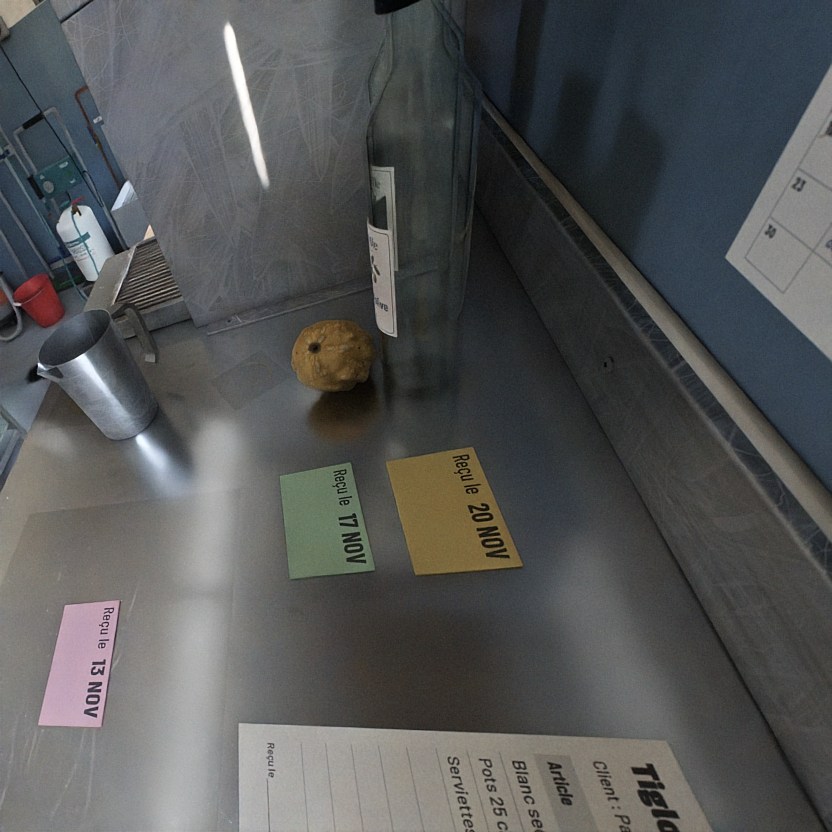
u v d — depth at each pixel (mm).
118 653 357
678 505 234
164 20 359
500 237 435
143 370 590
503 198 413
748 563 194
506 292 403
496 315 393
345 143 406
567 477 291
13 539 499
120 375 457
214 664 319
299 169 428
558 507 283
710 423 206
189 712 307
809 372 173
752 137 183
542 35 336
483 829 214
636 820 196
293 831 244
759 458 190
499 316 391
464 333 397
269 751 271
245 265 514
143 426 510
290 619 314
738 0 180
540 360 349
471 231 472
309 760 260
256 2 343
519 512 291
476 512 301
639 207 256
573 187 323
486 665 252
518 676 243
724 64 191
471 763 229
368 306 473
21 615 427
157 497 441
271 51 364
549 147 350
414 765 239
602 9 264
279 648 306
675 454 230
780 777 187
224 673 312
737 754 196
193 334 589
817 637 167
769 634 188
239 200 459
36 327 3165
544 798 211
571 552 266
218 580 357
